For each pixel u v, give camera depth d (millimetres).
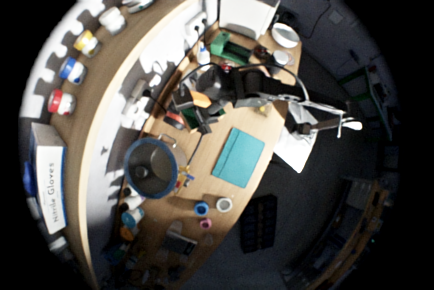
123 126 468
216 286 1462
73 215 116
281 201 1546
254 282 1465
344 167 1566
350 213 1521
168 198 660
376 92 718
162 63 503
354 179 1141
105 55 128
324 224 1521
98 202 415
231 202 634
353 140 1589
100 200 430
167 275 629
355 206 897
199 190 663
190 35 505
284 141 761
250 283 1465
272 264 1491
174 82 670
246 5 426
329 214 1530
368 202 669
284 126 765
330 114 1602
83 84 126
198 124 385
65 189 118
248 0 383
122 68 131
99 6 84
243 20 557
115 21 102
